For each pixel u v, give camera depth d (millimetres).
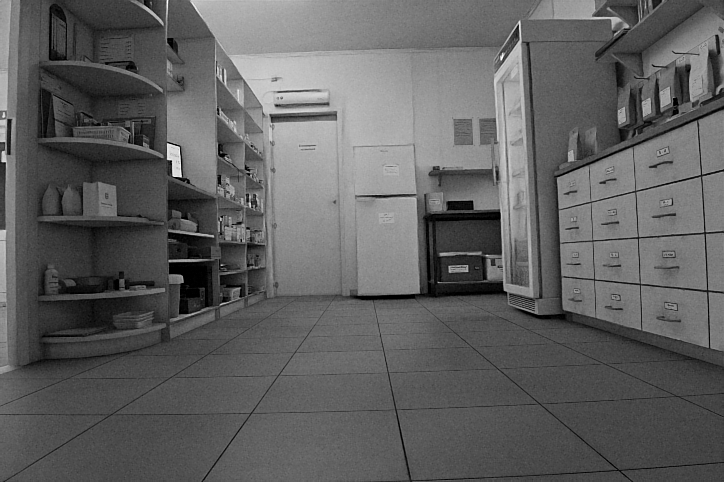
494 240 4998
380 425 1125
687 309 1616
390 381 1522
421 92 5054
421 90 5055
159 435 1088
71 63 2027
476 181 5020
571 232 2552
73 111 2179
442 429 1084
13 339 1849
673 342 1771
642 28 2312
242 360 1905
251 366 1793
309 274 5061
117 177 2428
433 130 5040
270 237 4982
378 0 4060
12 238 1847
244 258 4064
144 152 2273
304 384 1516
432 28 4605
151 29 2453
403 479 844
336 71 5066
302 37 4716
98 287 2078
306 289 5056
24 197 1906
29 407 1307
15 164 1856
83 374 1706
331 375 1624
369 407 1264
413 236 4355
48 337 1988
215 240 3261
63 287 2075
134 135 2298
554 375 1515
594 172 2269
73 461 941
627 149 1969
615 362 1649
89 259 2386
